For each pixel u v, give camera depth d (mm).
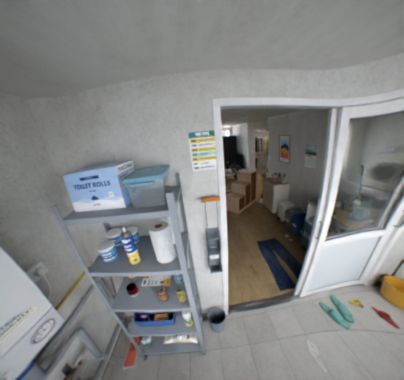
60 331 816
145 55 574
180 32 462
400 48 778
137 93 835
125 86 815
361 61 791
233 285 1998
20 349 544
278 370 1098
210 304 1515
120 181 726
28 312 551
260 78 834
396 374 1124
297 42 559
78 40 445
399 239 1374
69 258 992
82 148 921
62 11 373
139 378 1135
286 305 1585
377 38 643
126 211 712
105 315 1241
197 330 1053
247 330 1403
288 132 3119
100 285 1278
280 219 3359
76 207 754
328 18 477
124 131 907
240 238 2976
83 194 729
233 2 376
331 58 705
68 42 450
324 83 847
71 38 438
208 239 1128
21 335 540
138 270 817
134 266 848
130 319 1575
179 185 1024
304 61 712
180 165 1001
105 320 1225
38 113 825
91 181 706
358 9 483
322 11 450
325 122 2056
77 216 704
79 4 358
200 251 1245
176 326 1124
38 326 581
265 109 2451
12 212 687
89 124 874
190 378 1104
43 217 837
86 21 391
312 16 456
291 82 843
